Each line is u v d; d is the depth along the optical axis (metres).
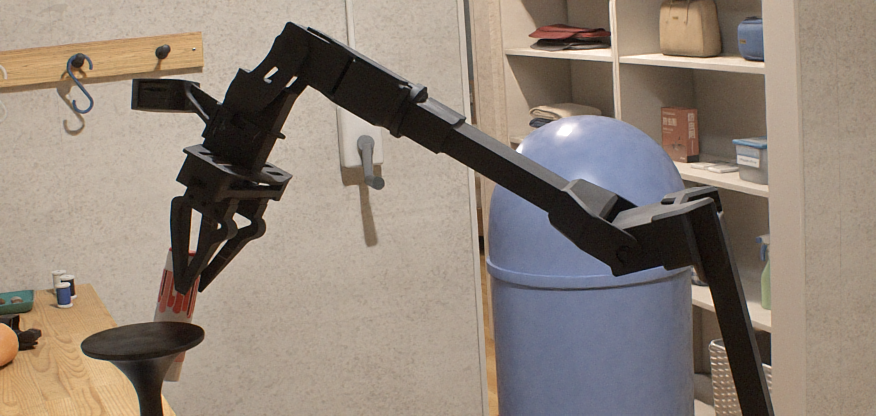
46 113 2.539
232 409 2.762
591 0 4.721
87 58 2.507
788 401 3.358
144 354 0.959
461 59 2.837
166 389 2.704
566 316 2.850
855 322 3.342
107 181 2.602
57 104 2.545
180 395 2.717
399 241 2.849
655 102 4.124
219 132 1.059
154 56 2.587
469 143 1.016
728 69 3.506
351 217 2.802
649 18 4.076
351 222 2.803
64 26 2.529
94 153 2.585
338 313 2.820
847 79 3.229
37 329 2.115
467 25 8.487
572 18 4.876
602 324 2.840
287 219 2.751
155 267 2.662
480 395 2.971
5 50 2.482
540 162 2.875
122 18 2.569
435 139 1.019
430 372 2.918
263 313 2.759
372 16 2.758
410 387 2.905
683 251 0.960
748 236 3.985
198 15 2.624
